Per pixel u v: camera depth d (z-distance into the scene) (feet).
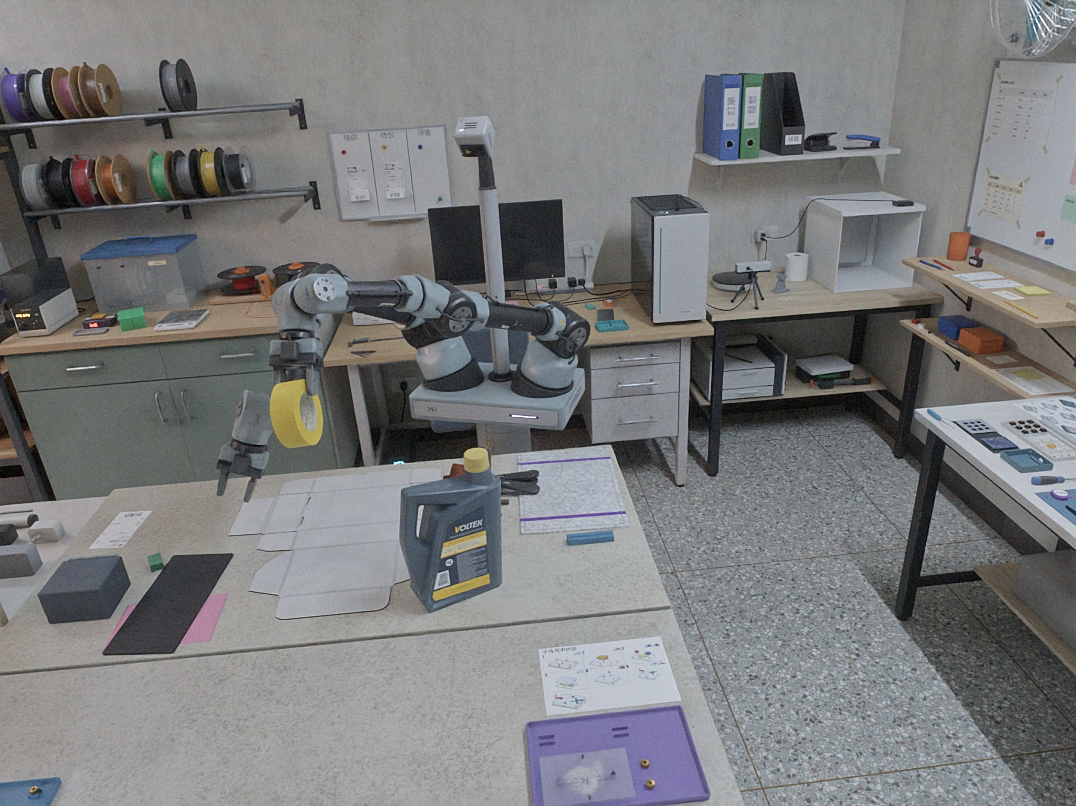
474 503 4.626
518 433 7.695
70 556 5.522
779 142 10.170
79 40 9.593
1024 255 8.383
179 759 3.841
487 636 4.549
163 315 9.960
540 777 3.633
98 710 4.164
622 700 4.047
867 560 9.025
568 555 5.233
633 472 11.172
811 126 10.871
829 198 10.717
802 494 10.397
